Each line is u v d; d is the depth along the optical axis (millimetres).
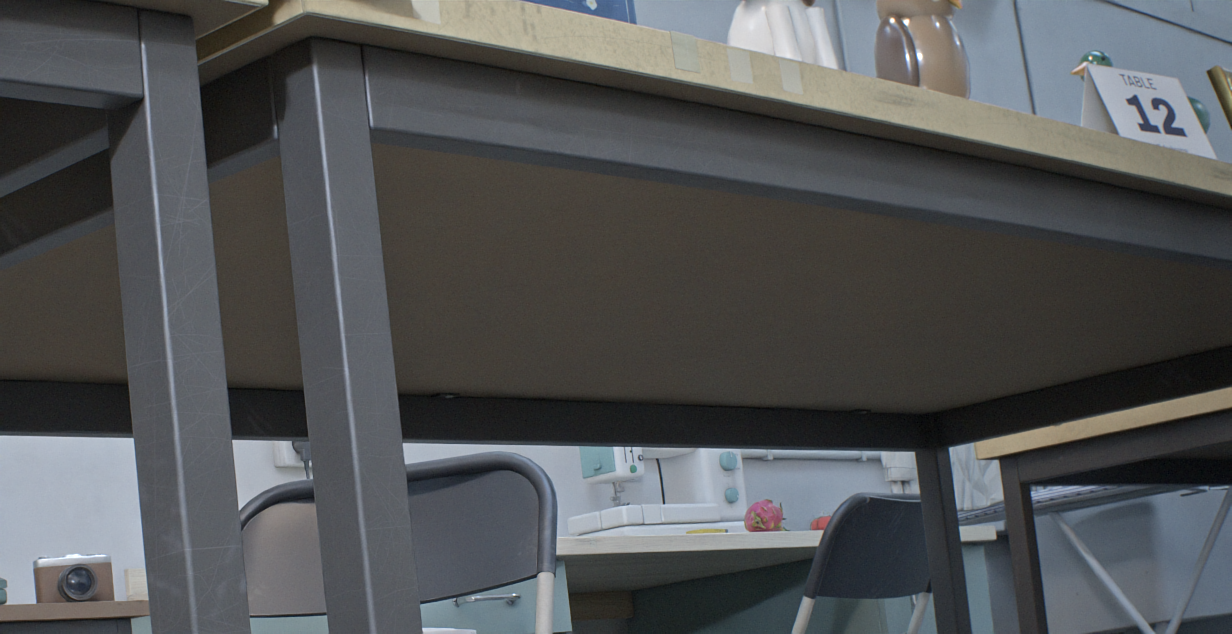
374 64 1044
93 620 3719
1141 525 5972
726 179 1203
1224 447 3405
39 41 921
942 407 2546
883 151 1306
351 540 996
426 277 1568
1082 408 2439
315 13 996
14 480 4312
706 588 5143
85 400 1820
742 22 1382
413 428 2050
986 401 2533
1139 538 5977
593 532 4670
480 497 3054
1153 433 2979
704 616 5146
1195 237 1557
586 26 1114
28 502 4324
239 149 1057
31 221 1179
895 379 2288
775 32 1363
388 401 1014
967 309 1920
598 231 1482
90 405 1822
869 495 4201
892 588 4326
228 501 945
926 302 1866
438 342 1817
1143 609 5973
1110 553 6044
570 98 1130
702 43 1173
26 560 4298
